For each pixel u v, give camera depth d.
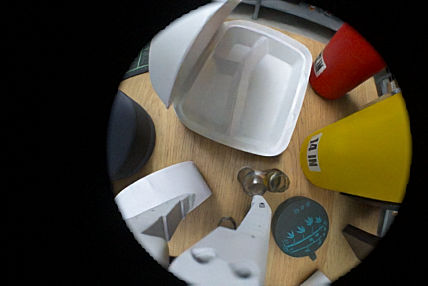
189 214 0.199
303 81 0.237
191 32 0.051
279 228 0.194
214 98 0.231
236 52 0.251
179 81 0.175
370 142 0.107
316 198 0.239
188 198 0.090
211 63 0.217
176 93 0.176
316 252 0.225
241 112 0.232
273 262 0.210
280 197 0.228
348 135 0.136
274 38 0.239
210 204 0.207
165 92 0.095
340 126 0.157
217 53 0.222
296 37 0.286
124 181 0.186
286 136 0.212
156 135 0.206
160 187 0.111
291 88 0.246
